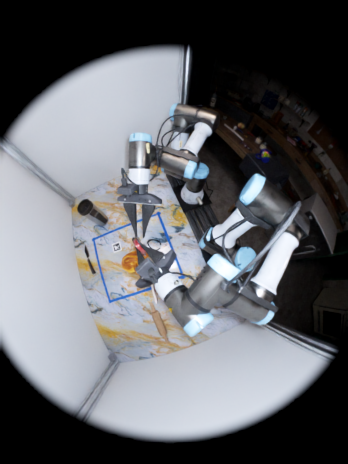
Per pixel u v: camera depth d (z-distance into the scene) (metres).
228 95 1.258
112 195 0.695
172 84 0.256
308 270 1.378
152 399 0.215
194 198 0.581
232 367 0.276
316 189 0.862
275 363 0.192
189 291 0.207
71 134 0.315
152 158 0.288
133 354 0.494
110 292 0.572
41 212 0.398
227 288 0.165
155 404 0.190
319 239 0.725
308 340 0.163
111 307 0.555
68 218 0.628
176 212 0.665
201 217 0.615
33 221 0.341
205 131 0.270
